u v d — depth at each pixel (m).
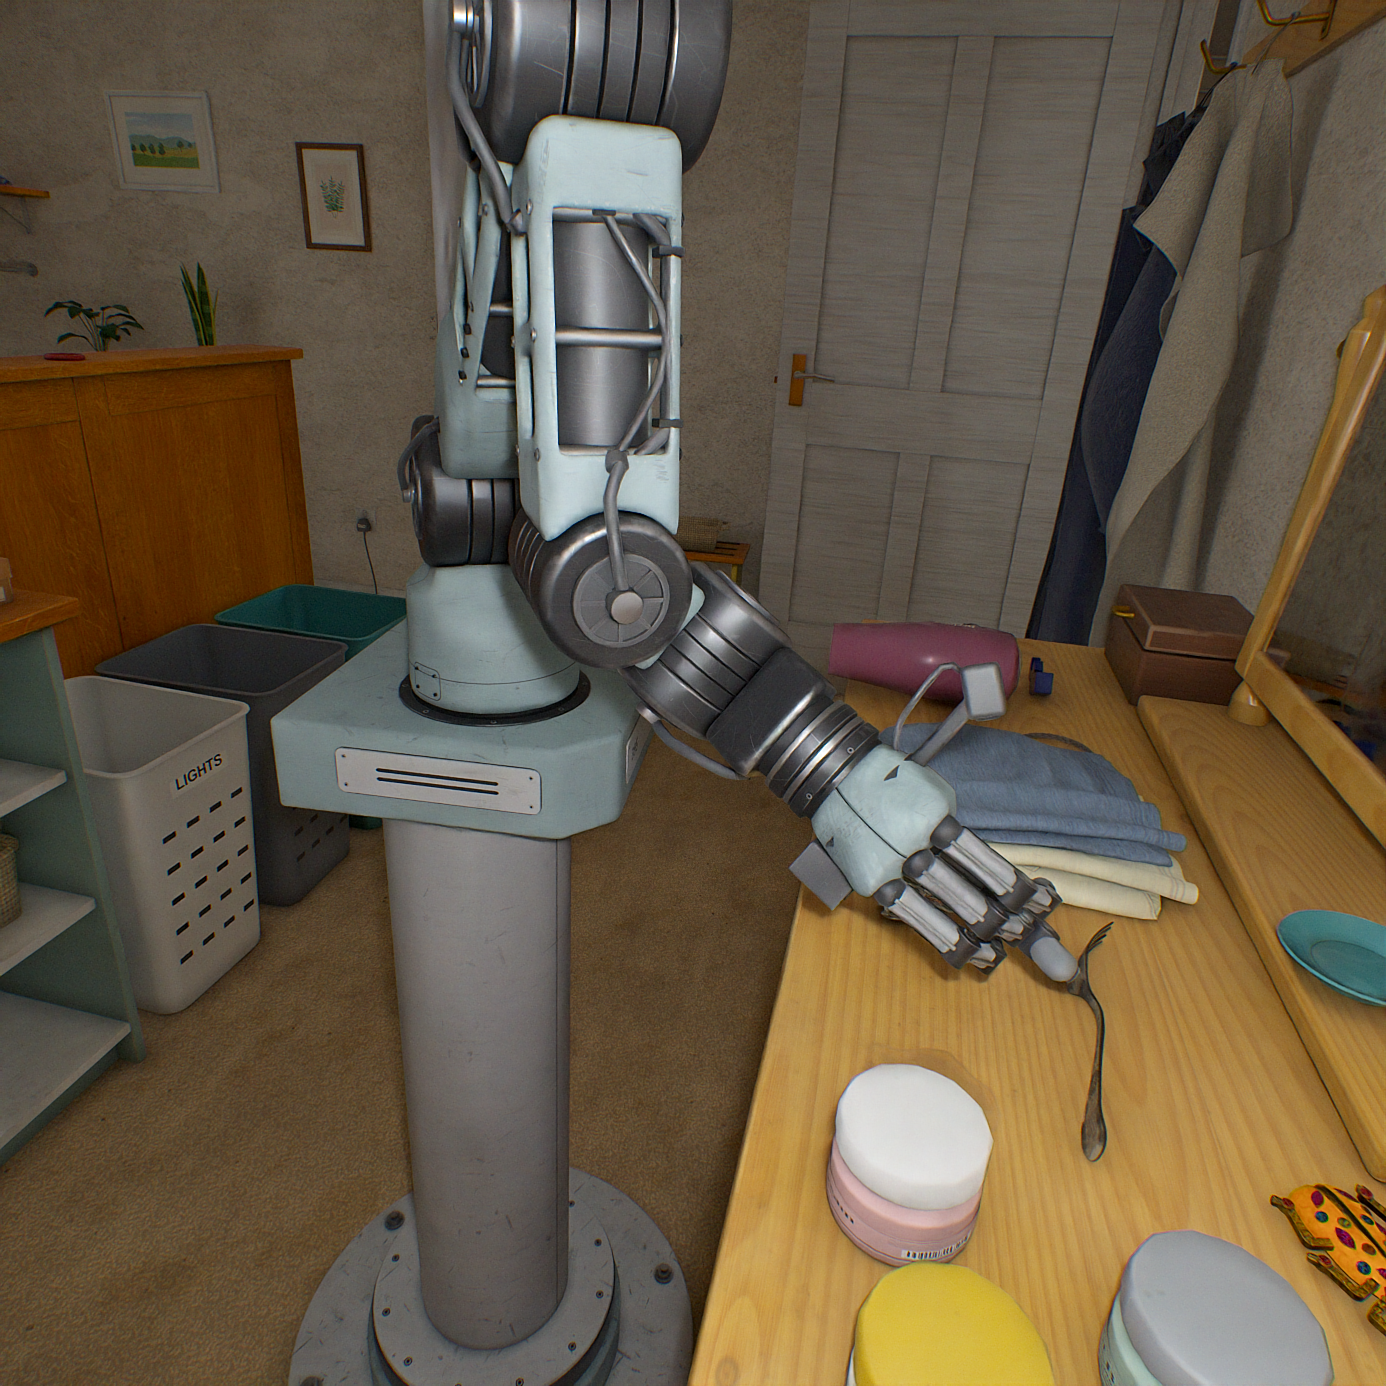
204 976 1.699
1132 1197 0.435
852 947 0.592
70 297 3.524
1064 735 0.907
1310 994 0.540
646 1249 1.252
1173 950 0.607
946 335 2.675
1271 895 0.632
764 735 0.462
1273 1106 0.490
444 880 0.794
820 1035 0.519
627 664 0.444
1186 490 1.373
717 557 3.051
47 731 1.323
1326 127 1.182
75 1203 1.317
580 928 1.943
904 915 0.440
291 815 1.882
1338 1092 0.485
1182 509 1.380
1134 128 2.396
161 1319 1.179
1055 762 0.799
